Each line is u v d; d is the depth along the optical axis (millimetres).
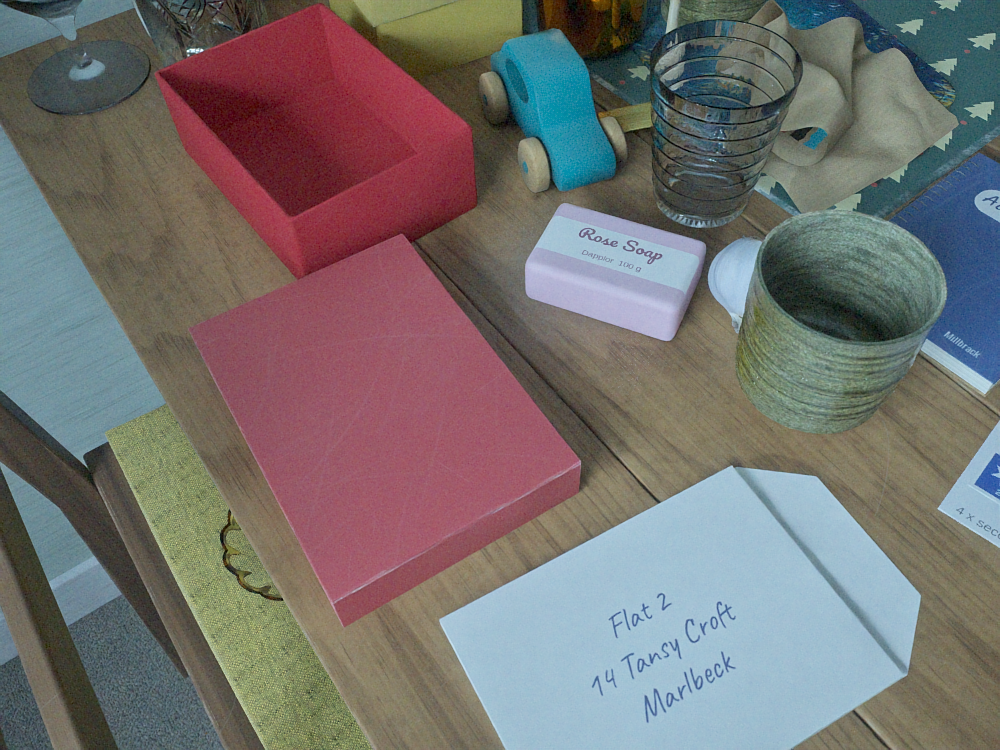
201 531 733
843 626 383
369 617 398
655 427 452
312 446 417
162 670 1146
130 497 788
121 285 523
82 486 797
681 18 606
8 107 629
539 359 480
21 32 683
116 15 694
